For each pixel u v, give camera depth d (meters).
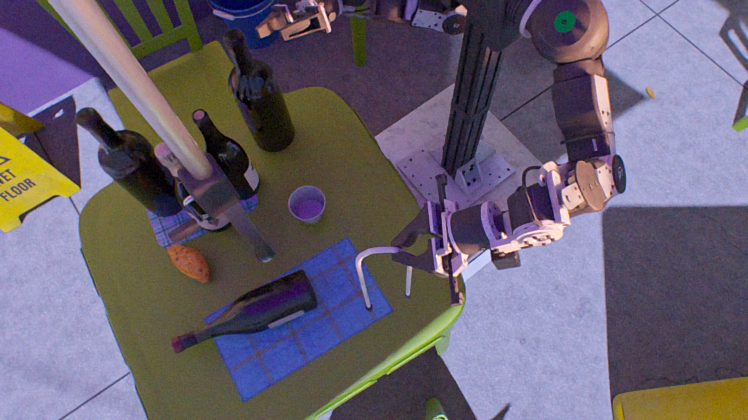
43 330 1.805
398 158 1.492
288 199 1.192
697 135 2.032
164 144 0.894
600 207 0.645
